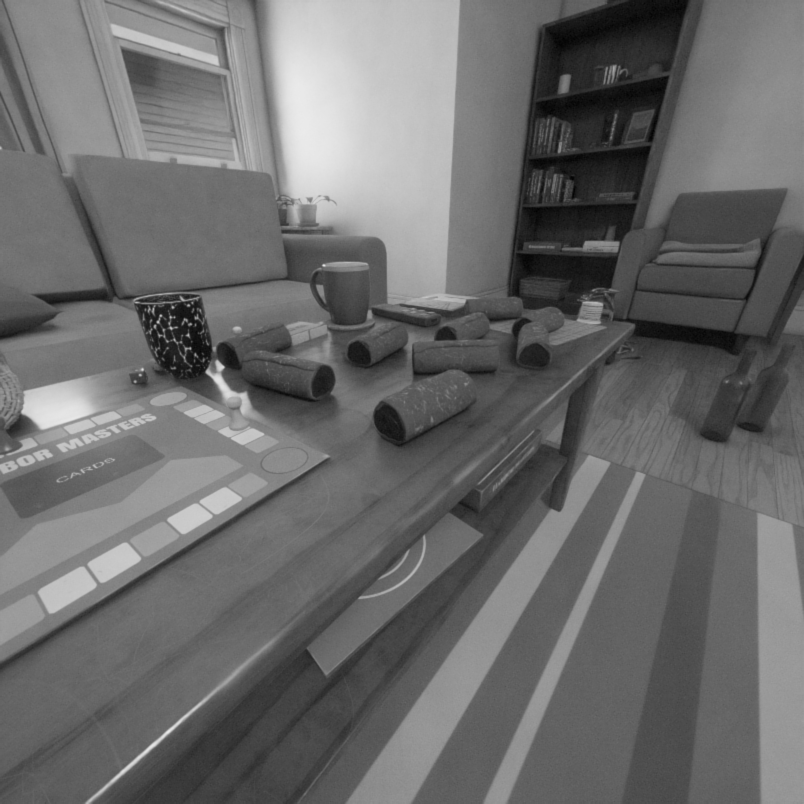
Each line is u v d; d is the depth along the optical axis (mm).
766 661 604
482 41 2022
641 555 794
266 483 283
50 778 136
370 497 273
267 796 349
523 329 565
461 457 318
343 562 221
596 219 2763
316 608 198
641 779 478
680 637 638
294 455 317
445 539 618
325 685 431
